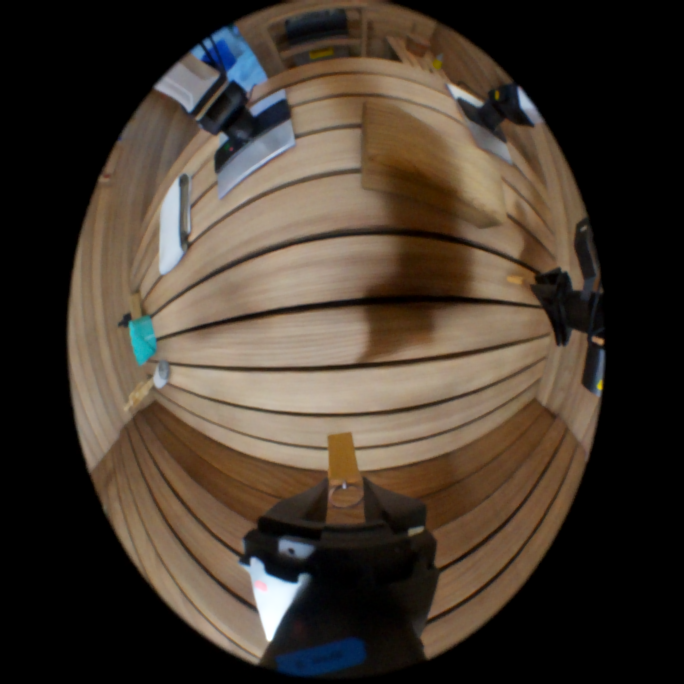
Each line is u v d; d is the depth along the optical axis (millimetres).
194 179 181
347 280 238
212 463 348
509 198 122
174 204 158
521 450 167
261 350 286
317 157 183
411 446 324
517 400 266
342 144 172
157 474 163
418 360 276
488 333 229
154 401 530
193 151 147
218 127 78
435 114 111
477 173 95
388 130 100
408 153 109
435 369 264
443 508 209
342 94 128
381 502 60
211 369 325
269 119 137
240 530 181
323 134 166
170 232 175
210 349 304
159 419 420
